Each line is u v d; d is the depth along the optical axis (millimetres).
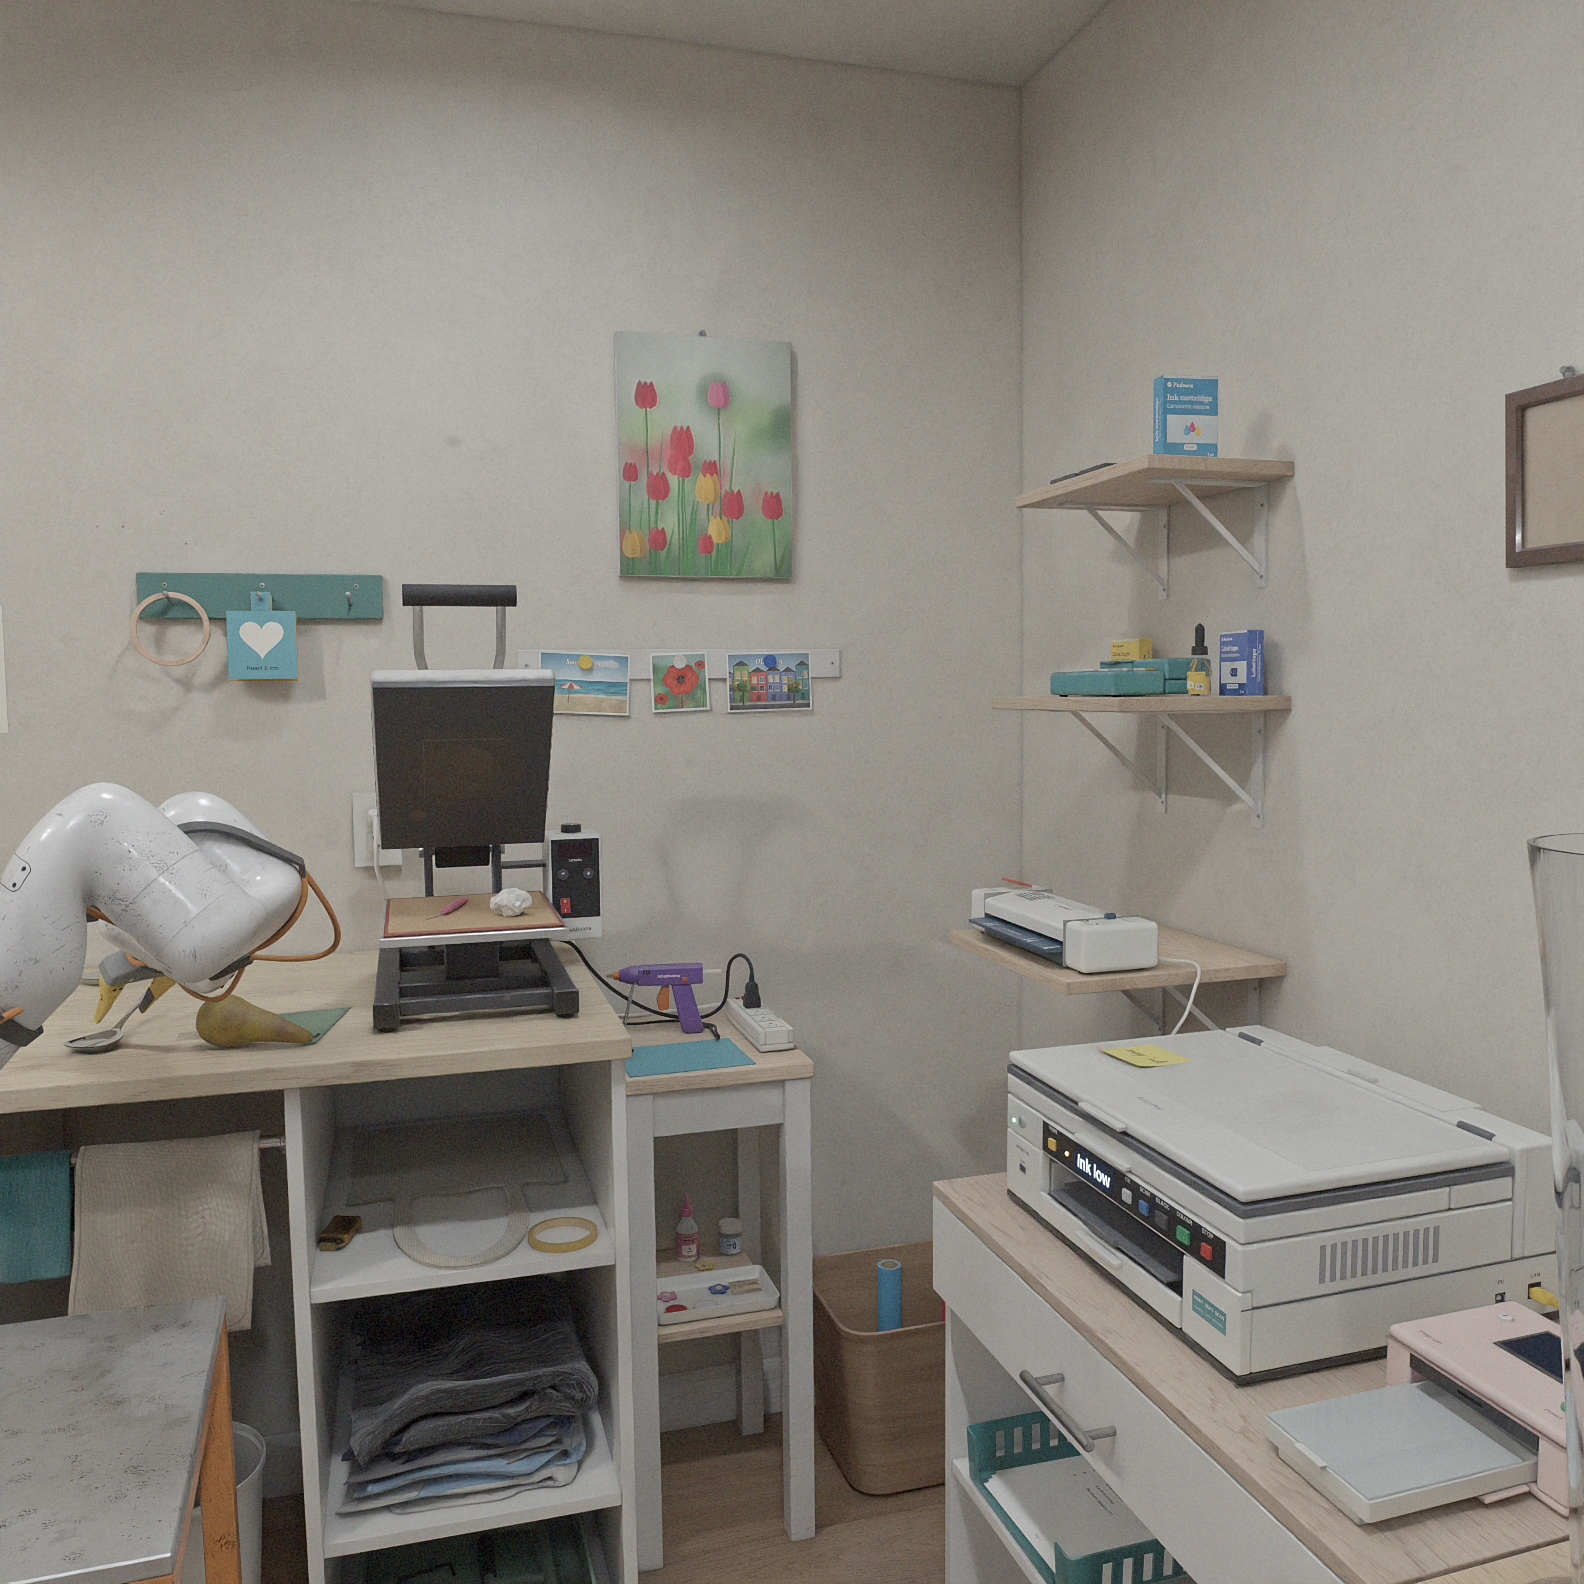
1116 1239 1253
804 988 2304
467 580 2090
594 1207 1730
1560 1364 983
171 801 1098
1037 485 2303
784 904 2282
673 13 2037
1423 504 1429
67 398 1906
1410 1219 1117
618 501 2131
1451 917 1410
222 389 1966
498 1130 2026
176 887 980
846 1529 1996
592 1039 1537
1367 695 1525
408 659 2072
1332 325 1559
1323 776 1604
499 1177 1828
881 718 2311
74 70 1878
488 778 1771
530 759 1765
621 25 2073
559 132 2084
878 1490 2068
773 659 2231
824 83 2204
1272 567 1685
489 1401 1614
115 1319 1236
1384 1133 1188
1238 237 1727
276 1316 2080
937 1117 2396
